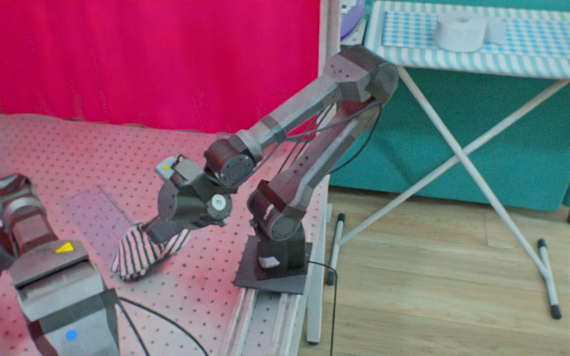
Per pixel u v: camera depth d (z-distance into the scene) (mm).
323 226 1509
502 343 1829
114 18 1318
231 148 843
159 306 1024
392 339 1847
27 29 1372
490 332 1863
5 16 1367
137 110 1467
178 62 1352
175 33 1307
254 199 976
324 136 953
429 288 2011
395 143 2124
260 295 1041
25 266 618
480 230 2236
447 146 2086
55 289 580
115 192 1276
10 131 1475
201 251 1130
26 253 642
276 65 1303
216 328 985
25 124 1500
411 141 2104
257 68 1324
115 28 1334
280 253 998
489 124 1995
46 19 1352
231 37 1283
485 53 1453
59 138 1447
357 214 2319
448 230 2239
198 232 1172
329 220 2270
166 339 969
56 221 1210
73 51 1384
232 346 921
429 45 1486
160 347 956
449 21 1460
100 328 563
